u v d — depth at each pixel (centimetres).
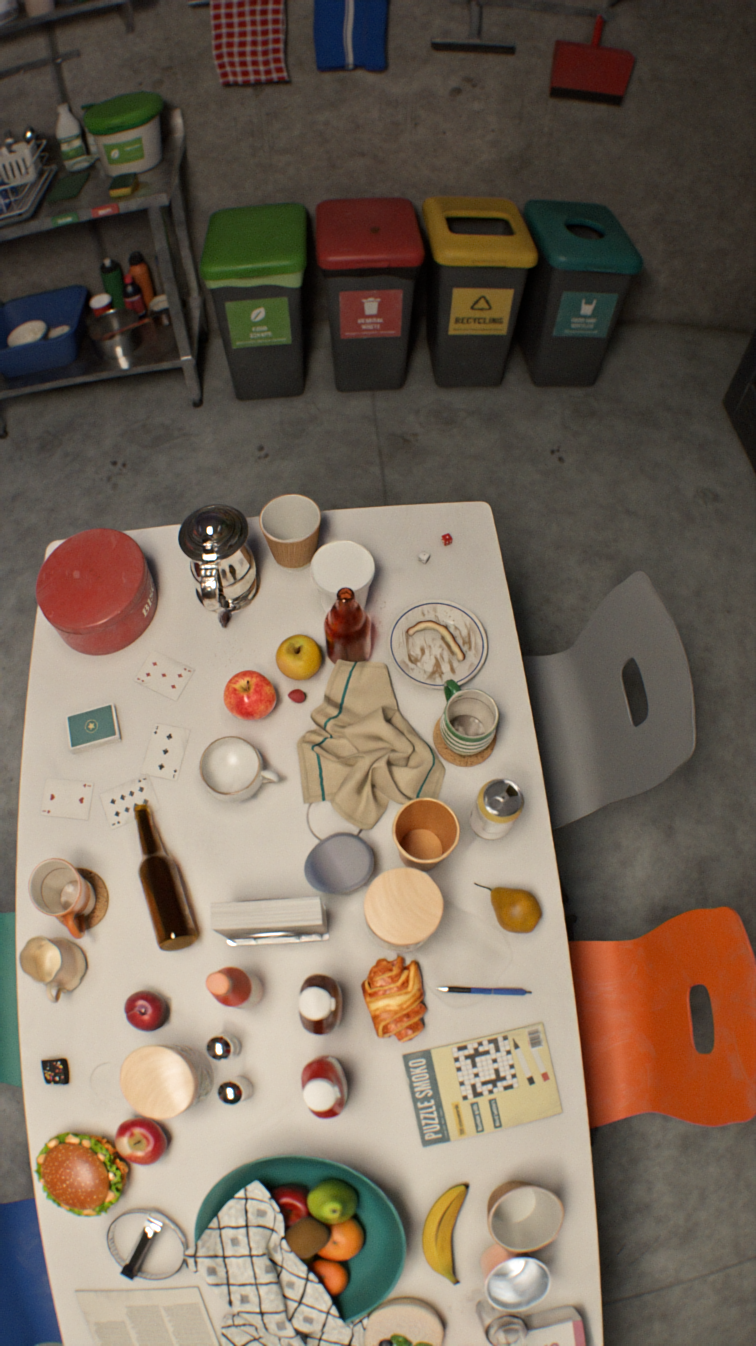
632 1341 129.4
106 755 118.8
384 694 122.5
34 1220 107.0
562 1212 81.0
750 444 233.5
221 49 153.1
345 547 123.6
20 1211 106.0
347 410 247.6
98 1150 87.5
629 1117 158.1
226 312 210.8
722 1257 138.8
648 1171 151.6
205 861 112.1
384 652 127.1
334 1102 83.0
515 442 242.8
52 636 127.7
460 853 113.4
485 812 103.8
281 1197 85.5
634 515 231.4
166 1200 89.6
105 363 226.6
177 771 117.9
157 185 167.9
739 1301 131.8
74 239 214.2
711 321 272.6
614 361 263.0
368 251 195.1
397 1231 81.0
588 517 230.4
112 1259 84.3
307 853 113.1
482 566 134.5
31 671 124.8
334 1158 93.8
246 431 243.3
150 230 217.9
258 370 236.3
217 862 112.1
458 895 110.7
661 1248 141.7
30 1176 147.2
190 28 149.0
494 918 109.3
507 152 202.3
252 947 106.9
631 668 208.8
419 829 113.8
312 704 123.1
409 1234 88.6
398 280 205.9
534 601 217.2
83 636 119.6
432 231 202.1
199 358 259.7
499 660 126.8
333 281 204.5
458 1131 95.3
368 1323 78.4
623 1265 140.3
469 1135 95.0
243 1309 73.3
